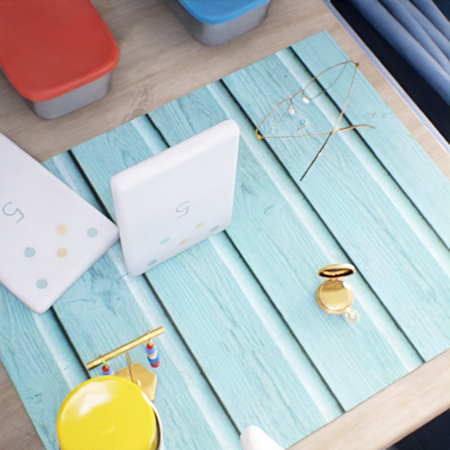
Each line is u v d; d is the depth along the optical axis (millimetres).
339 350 727
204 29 885
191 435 688
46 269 734
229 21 892
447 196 801
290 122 834
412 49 1020
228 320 736
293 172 807
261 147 819
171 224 695
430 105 1056
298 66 866
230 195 714
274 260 764
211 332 730
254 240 772
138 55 866
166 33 881
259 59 870
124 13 891
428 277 762
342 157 817
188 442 686
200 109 837
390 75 996
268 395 706
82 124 825
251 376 713
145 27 884
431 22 1045
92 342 722
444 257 772
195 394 704
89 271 752
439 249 775
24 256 739
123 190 603
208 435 689
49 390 701
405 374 719
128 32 880
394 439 696
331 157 817
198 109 837
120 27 882
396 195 800
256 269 759
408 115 844
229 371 714
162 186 630
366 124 809
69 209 762
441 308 748
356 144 825
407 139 830
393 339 733
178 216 690
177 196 658
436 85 1006
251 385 710
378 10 1045
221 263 760
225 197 712
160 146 815
